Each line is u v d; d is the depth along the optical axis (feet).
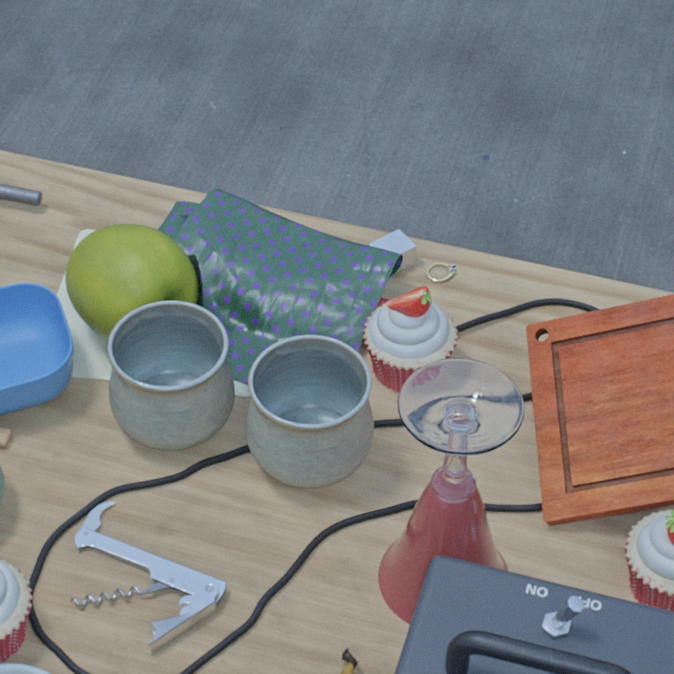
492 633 3.213
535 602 3.410
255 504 3.955
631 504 3.832
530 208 8.670
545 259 8.424
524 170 8.863
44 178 4.698
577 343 4.050
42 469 4.017
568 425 3.972
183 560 3.847
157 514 3.933
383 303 4.287
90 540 3.858
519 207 8.674
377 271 4.313
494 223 8.593
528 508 3.936
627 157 8.942
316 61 9.449
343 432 3.817
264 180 8.788
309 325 4.267
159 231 4.165
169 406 3.890
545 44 9.577
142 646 3.694
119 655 3.678
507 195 8.733
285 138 9.011
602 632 3.364
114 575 3.817
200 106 9.179
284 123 9.092
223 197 4.517
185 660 3.671
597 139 9.036
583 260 8.423
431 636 3.354
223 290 4.343
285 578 3.796
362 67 9.418
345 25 9.671
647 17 9.758
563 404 4.010
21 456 4.042
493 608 3.400
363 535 3.900
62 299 4.380
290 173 8.826
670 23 9.723
